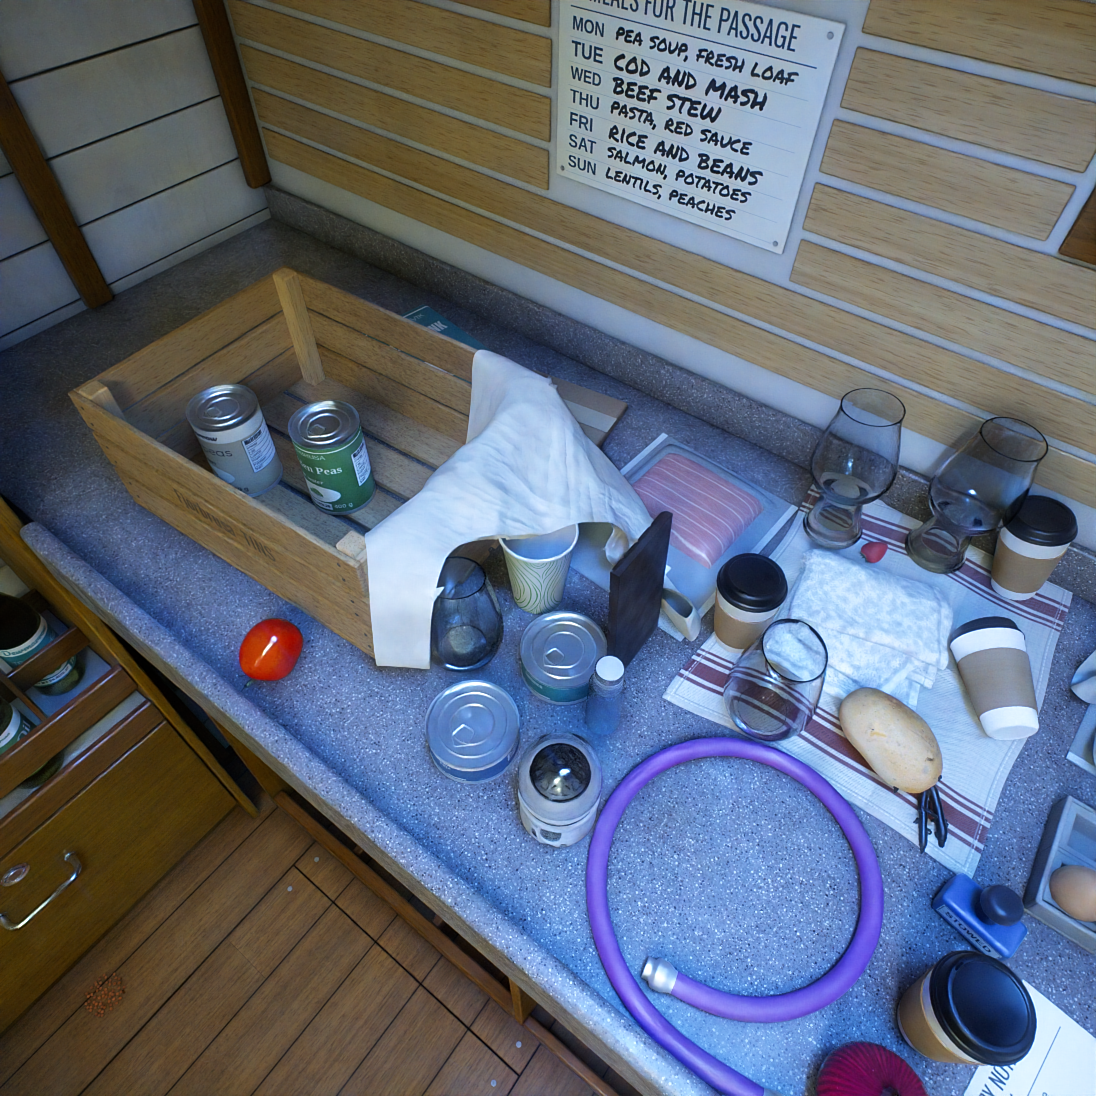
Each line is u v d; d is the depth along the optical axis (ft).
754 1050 1.834
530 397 2.502
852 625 2.465
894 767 2.154
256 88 3.759
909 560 2.801
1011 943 1.903
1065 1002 1.908
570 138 2.827
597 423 3.193
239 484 2.865
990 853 2.139
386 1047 4.336
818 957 1.964
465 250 3.584
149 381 2.720
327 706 2.396
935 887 2.078
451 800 2.211
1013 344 2.334
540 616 2.477
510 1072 4.270
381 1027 4.397
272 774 4.934
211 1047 4.323
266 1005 4.458
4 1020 4.031
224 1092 4.193
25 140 3.149
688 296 2.974
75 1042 4.329
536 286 3.447
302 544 2.181
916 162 2.183
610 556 2.642
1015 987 1.625
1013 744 2.338
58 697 3.909
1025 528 2.437
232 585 2.690
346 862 4.823
